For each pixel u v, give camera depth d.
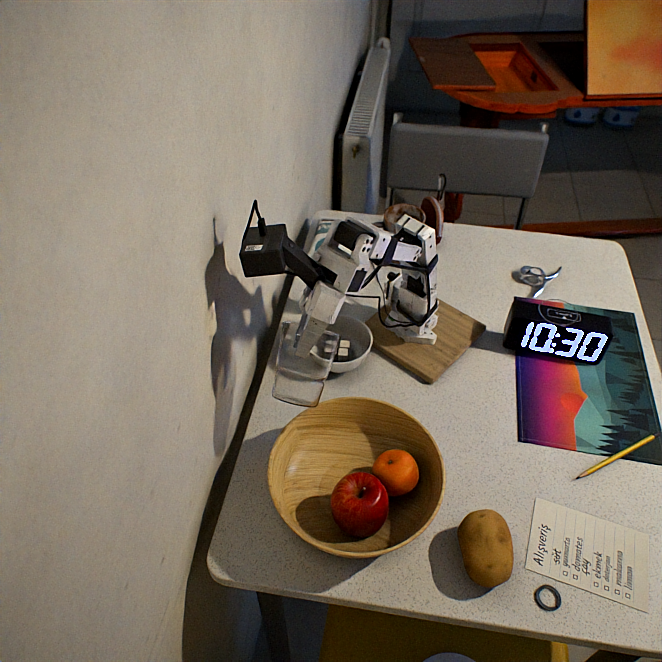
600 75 1.708
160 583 0.640
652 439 0.863
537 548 0.751
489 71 2.005
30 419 0.364
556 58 1.972
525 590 0.715
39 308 0.359
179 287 0.586
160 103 0.490
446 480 0.817
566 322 0.925
